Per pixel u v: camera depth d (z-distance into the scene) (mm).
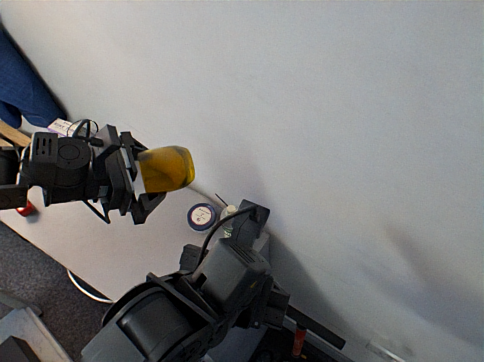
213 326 377
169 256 919
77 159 572
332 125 553
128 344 344
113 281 886
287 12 448
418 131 475
